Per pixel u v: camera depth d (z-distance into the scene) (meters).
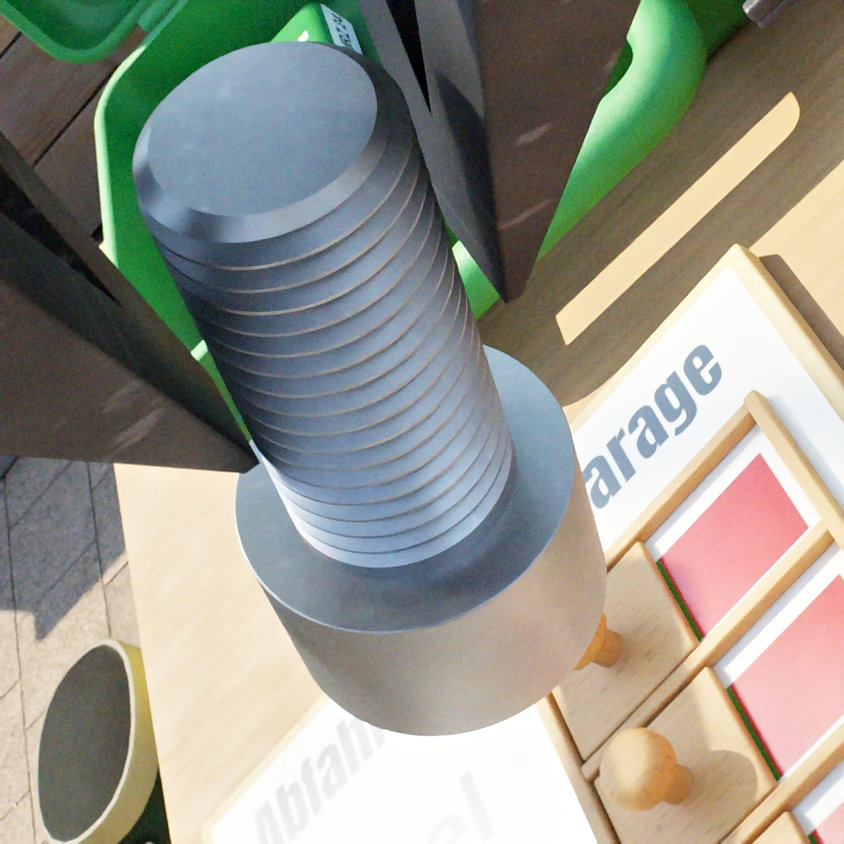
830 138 0.462
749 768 0.371
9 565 2.307
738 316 0.441
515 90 0.130
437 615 0.156
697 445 0.430
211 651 0.537
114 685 1.377
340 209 0.128
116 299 0.141
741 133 0.486
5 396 0.121
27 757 2.069
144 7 0.648
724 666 0.393
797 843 0.354
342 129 0.131
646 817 0.382
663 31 0.463
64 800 1.320
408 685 0.162
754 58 0.497
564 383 0.487
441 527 0.156
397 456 0.146
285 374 0.137
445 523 0.156
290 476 0.149
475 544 0.160
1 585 2.297
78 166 2.478
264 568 0.161
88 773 1.354
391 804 0.442
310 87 0.134
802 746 0.369
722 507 0.415
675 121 0.462
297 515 0.156
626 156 0.462
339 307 0.133
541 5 0.124
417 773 0.441
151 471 0.609
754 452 0.417
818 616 0.382
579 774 0.399
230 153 0.130
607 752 0.376
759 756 0.371
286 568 0.160
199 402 0.145
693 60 0.461
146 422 0.135
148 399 0.133
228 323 0.134
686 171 0.494
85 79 2.413
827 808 0.358
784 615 0.388
